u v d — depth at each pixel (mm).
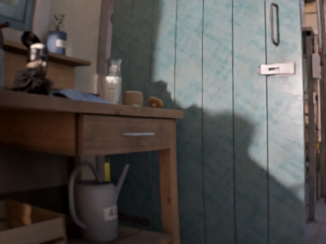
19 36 1267
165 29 1670
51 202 1354
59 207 1398
